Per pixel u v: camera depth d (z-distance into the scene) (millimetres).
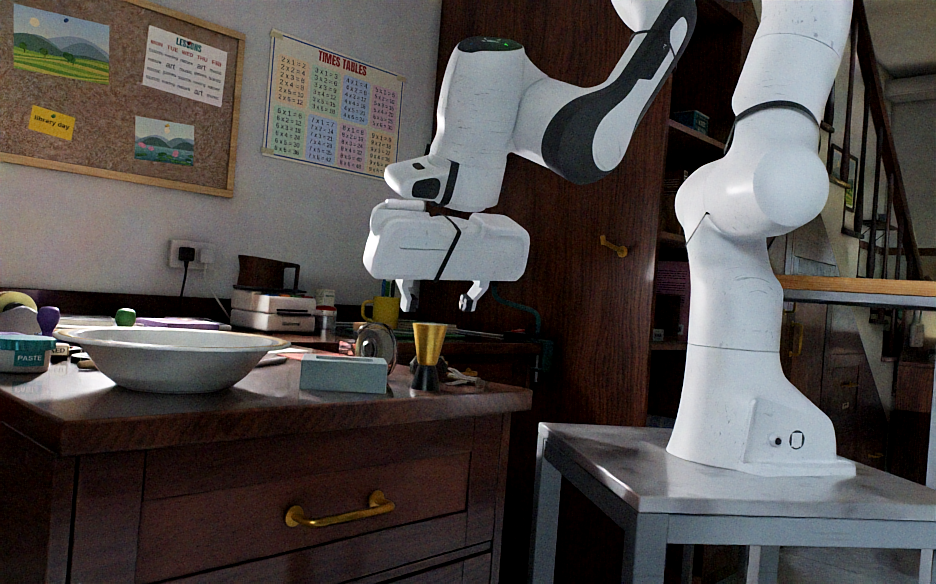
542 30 2237
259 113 2070
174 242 1882
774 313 892
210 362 735
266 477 742
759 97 897
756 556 1132
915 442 3626
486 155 802
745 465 855
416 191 795
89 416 610
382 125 2388
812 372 2863
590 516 2023
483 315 2335
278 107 2109
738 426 867
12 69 1618
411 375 1071
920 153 6458
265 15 2068
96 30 1738
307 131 2184
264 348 752
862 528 754
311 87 2186
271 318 1659
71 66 1703
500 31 2355
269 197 2107
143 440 630
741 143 875
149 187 1859
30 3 1637
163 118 1864
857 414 3307
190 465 683
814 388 2889
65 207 1720
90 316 1577
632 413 1952
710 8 2153
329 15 2223
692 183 971
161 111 1860
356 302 2353
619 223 2013
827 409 3003
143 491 653
